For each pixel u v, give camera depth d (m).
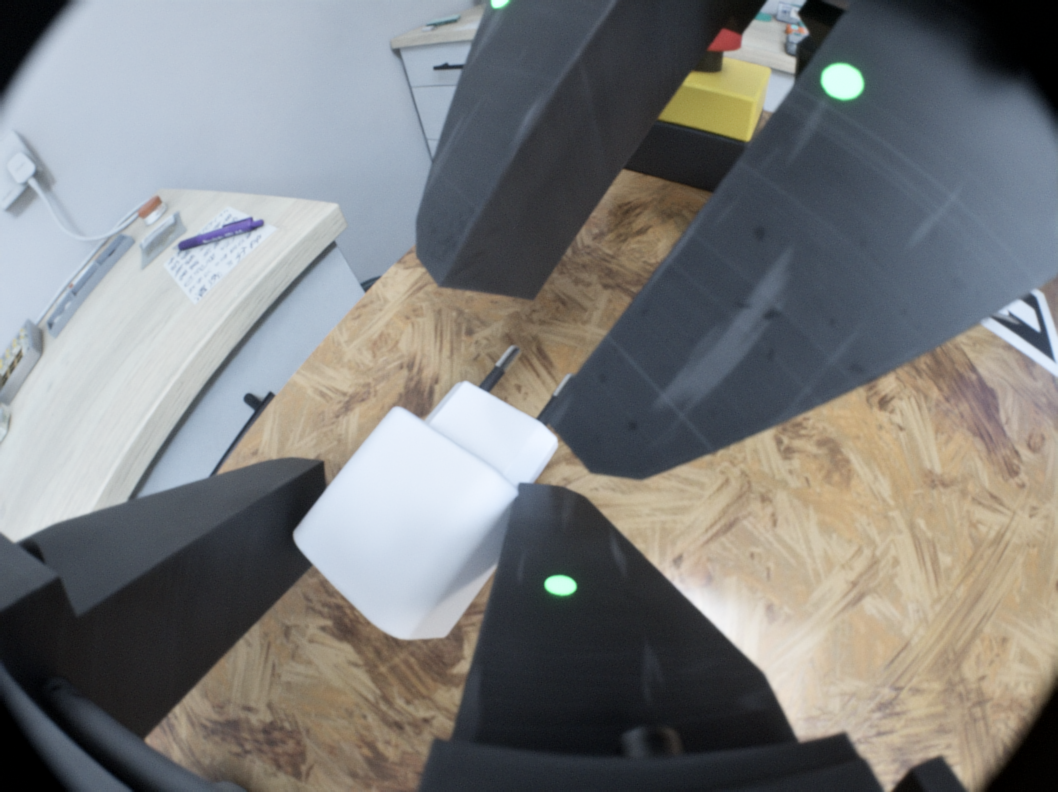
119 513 0.055
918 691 0.067
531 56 0.051
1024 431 0.094
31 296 0.353
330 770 0.079
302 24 0.559
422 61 0.777
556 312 0.150
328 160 0.796
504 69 0.055
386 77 0.808
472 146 0.060
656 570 0.060
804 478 0.106
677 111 0.153
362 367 0.148
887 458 0.104
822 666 0.079
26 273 0.334
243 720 0.087
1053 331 0.111
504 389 0.135
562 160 0.061
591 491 0.115
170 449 0.248
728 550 0.100
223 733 0.084
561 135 0.057
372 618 0.069
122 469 0.203
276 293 0.284
